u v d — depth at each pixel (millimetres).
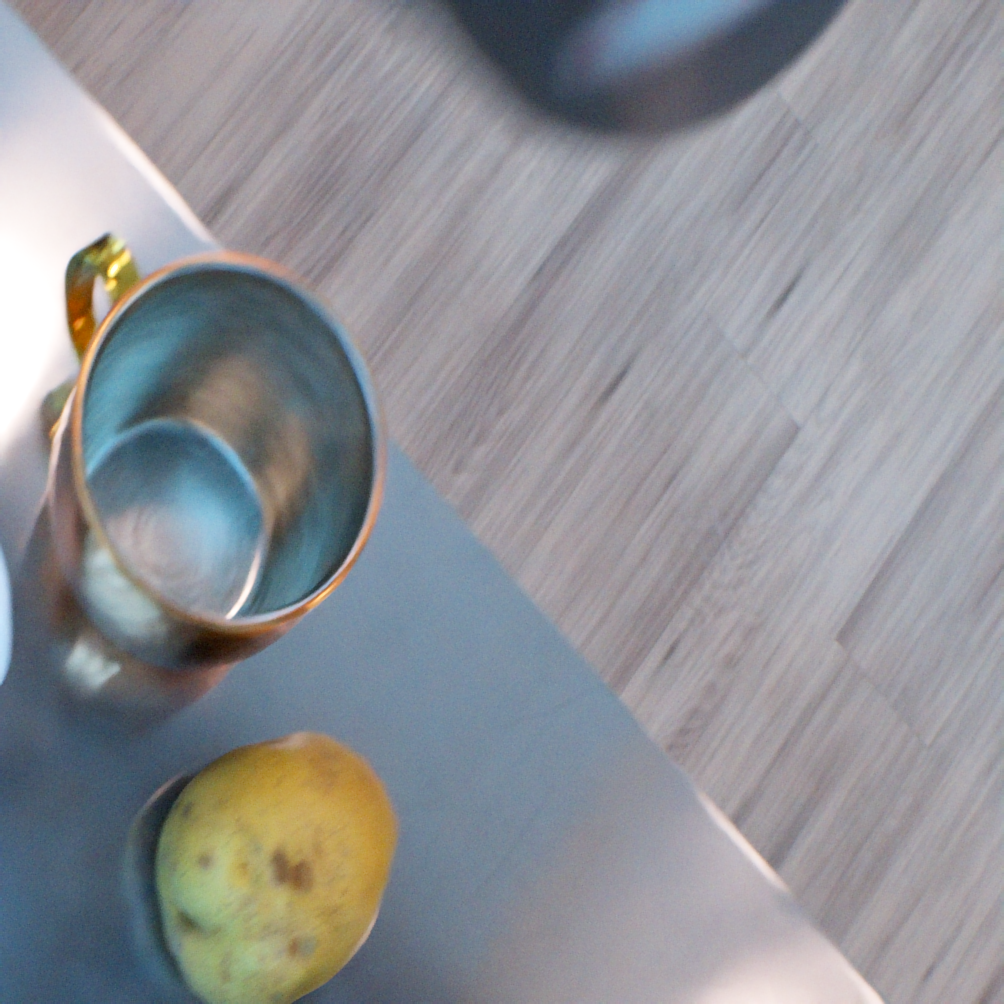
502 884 417
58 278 390
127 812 391
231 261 309
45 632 387
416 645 413
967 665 1483
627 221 1401
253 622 308
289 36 1321
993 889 1483
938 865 1468
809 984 441
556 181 1383
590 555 1381
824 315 1453
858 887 1444
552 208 1381
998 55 1514
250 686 400
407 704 412
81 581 337
